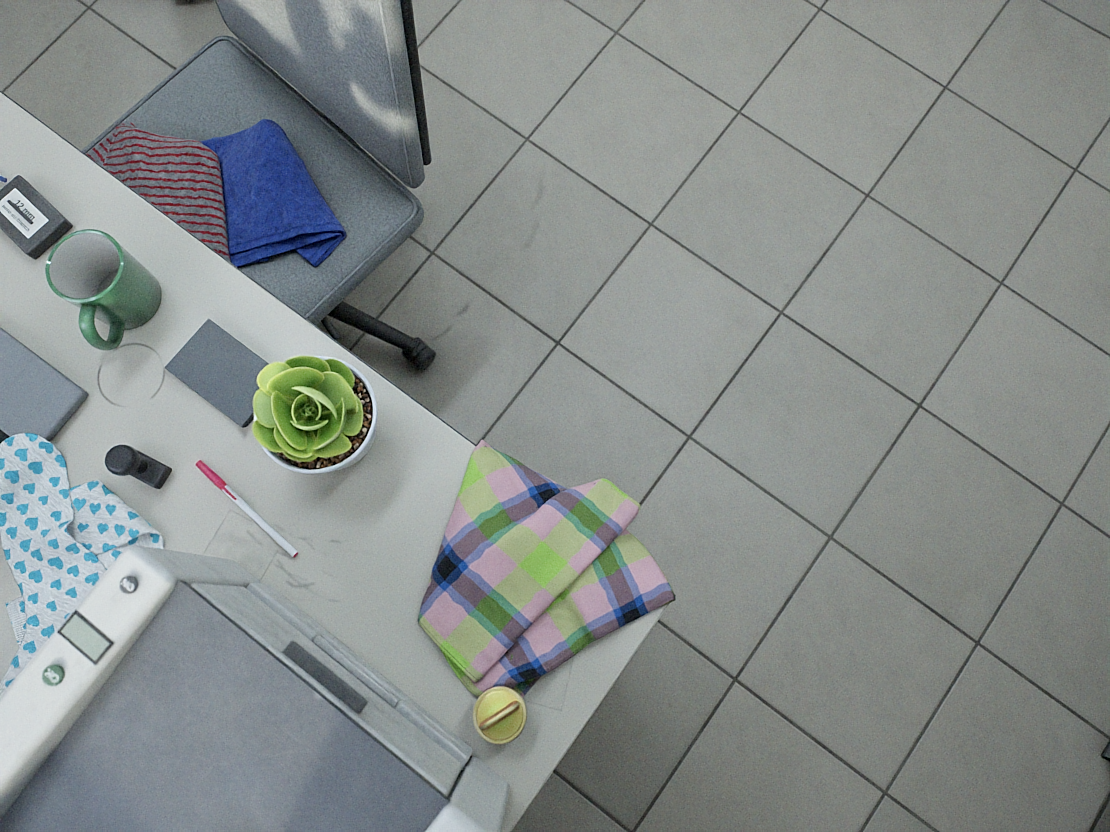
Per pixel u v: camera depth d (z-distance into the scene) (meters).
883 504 1.634
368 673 0.814
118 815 0.646
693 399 1.680
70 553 0.866
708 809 1.510
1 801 0.635
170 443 0.904
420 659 0.855
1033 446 1.661
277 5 1.094
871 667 1.566
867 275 1.740
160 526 0.884
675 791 1.517
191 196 1.217
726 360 1.699
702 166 1.795
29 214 0.941
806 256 1.750
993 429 1.668
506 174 1.790
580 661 0.855
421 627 0.862
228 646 0.654
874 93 1.836
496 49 1.857
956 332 1.713
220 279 0.946
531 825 1.504
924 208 1.775
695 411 1.674
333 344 0.930
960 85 1.842
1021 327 1.716
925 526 1.625
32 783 0.655
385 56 0.989
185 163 1.223
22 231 0.937
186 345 0.913
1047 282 1.738
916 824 1.505
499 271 1.741
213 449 0.903
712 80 1.842
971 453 1.657
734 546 1.615
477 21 1.873
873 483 1.643
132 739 0.652
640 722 1.543
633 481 1.642
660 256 1.749
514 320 1.717
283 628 0.747
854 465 1.651
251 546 0.880
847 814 1.509
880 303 1.727
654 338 1.709
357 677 0.788
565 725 0.841
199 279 0.946
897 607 1.590
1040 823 1.506
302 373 0.791
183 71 1.329
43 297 0.941
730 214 1.771
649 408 1.676
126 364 0.924
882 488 1.641
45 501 0.885
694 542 1.616
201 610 0.659
